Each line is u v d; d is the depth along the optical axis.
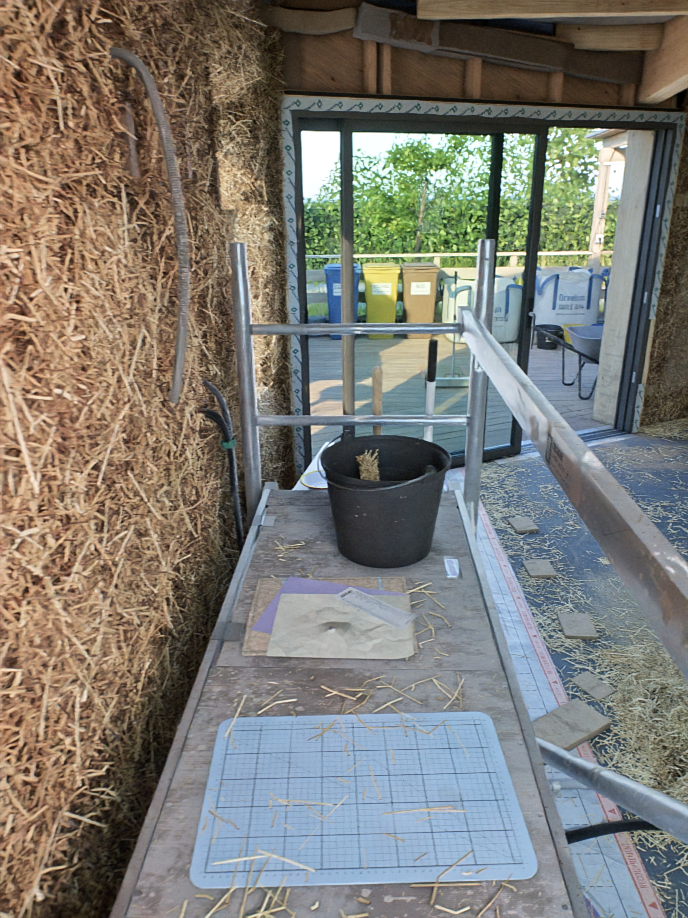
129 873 0.882
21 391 0.804
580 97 4.361
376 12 3.513
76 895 0.994
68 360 1.004
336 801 0.981
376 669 1.257
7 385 0.767
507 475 4.623
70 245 1.032
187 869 0.888
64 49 1.065
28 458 0.843
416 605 1.450
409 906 0.838
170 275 1.620
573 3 3.526
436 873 0.875
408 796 0.987
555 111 4.183
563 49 4.032
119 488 1.245
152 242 1.563
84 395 1.043
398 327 1.849
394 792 0.994
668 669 2.590
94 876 1.113
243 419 1.955
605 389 5.571
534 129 4.177
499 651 1.305
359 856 0.899
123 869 1.152
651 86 4.242
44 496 0.916
